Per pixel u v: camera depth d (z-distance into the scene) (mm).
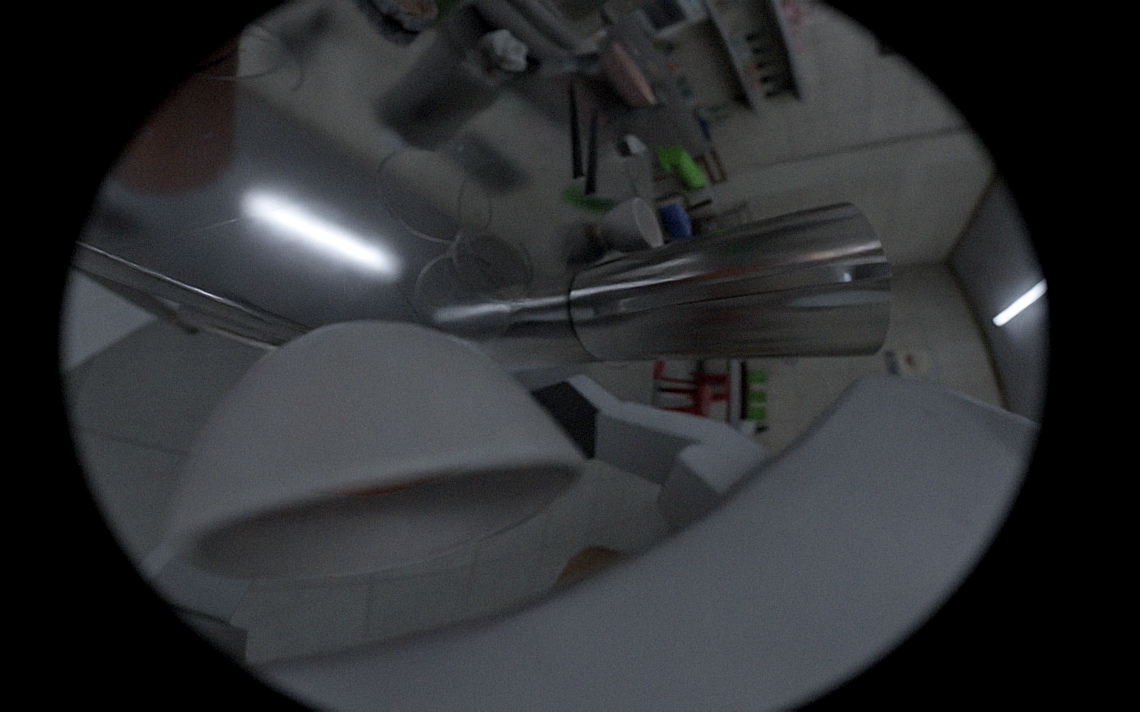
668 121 1333
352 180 102
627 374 280
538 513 56
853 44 664
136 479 275
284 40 61
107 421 254
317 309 94
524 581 1050
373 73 101
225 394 462
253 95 61
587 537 1440
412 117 123
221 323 466
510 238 177
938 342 1765
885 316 97
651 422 51
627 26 807
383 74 105
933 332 1822
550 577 1176
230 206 66
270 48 58
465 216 151
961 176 1030
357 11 82
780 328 134
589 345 220
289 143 78
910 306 2049
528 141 201
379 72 103
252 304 75
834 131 1259
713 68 1140
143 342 329
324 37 75
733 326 149
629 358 219
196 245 59
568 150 249
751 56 929
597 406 58
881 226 1865
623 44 909
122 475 255
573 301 213
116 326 280
